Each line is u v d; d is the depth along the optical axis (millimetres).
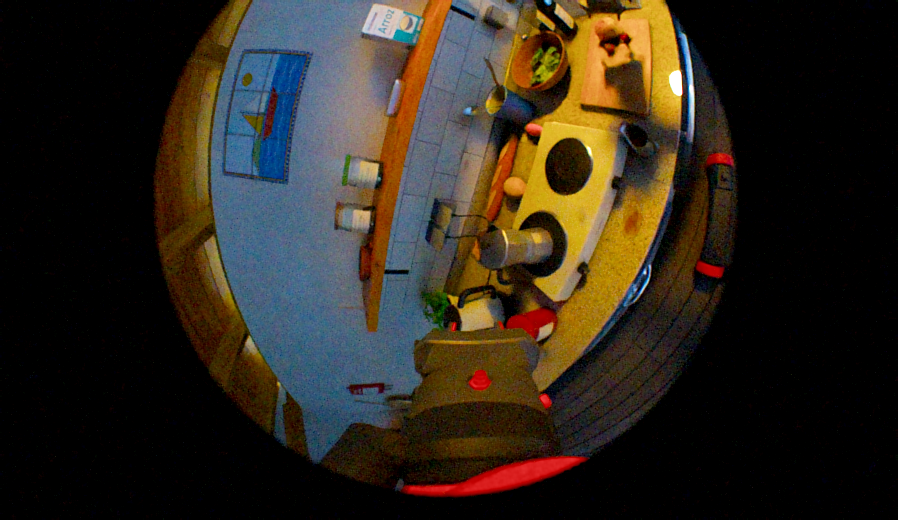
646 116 333
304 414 985
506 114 682
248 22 298
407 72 531
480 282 882
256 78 409
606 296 399
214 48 281
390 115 518
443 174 812
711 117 391
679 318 495
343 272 780
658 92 289
